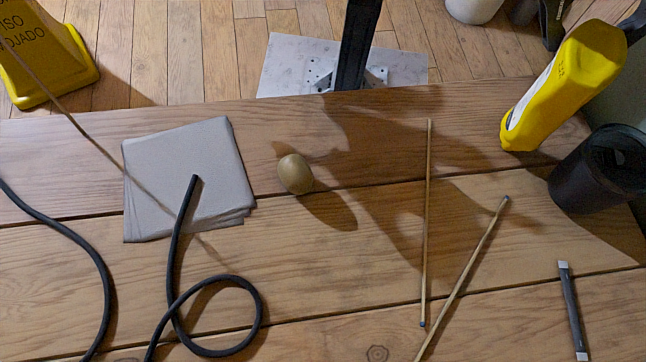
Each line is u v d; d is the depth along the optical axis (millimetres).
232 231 486
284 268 472
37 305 436
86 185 497
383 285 472
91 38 1668
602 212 533
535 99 435
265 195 510
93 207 486
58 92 1521
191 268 464
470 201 526
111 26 1702
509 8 1922
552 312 473
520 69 1766
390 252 489
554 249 506
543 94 418
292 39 1126
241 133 544
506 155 559
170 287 447
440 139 563
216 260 470
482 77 1731
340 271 475
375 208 512
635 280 497
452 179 537
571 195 488
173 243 466
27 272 449
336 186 521
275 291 460
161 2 1779
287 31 1761
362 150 546
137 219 482
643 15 403
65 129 527
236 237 483
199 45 1693
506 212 523
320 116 564
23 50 1378
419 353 439
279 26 1769
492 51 1799
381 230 500
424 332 453
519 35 1852
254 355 431
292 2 1836
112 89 1571
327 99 577
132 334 431
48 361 416
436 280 479
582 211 499
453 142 562
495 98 600
